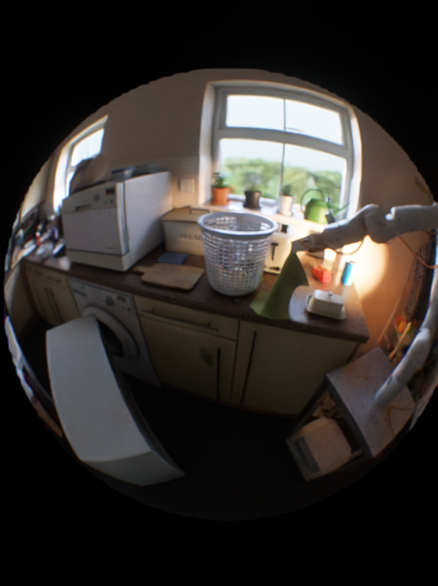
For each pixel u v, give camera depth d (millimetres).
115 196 781
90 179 837
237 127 1108
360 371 708
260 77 621
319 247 622
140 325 1112
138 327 1117
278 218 1177
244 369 1032
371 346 1476
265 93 865
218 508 661
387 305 1256
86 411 534
